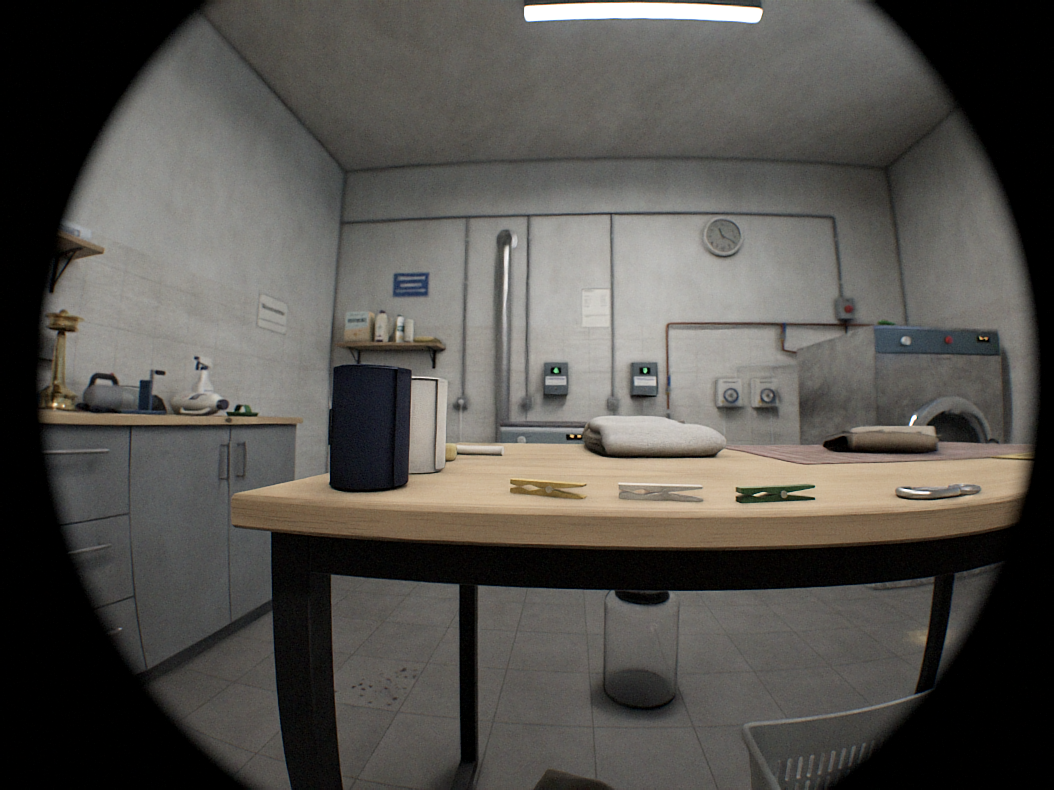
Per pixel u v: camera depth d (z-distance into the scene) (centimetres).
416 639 171.6
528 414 329.3
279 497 35.4
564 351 331.6
